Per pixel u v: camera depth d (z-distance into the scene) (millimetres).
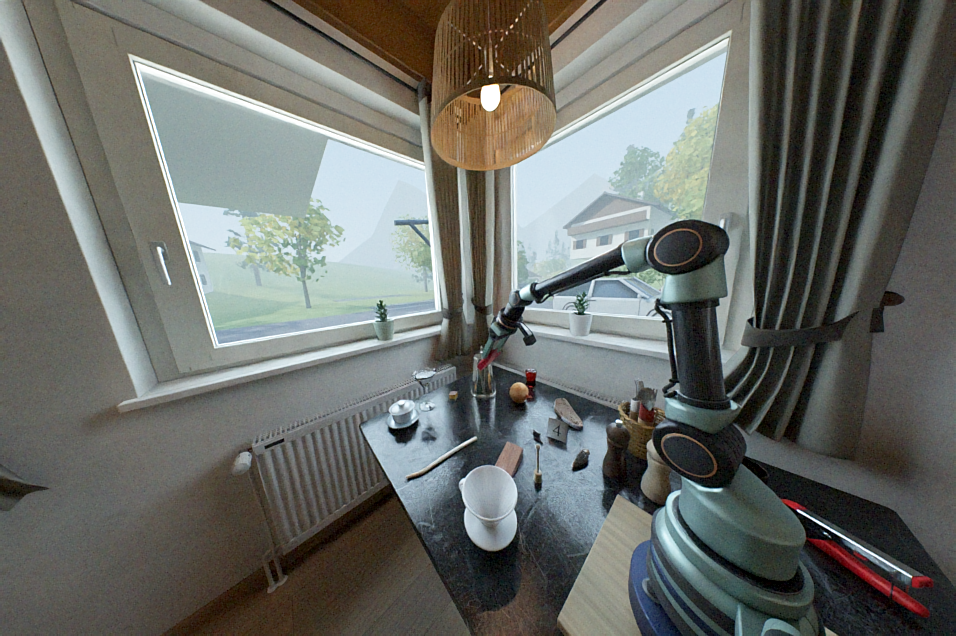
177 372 810
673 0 737
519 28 520
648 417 589
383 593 886
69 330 593
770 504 233
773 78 545
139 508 704
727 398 251
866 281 491
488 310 1432
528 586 372
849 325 515
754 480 252
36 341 565
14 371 551
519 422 794
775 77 545
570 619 323
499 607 350
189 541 787
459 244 1321
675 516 287
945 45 396
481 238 1351
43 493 594
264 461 827
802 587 219
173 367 802
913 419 522
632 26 809
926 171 444
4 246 527
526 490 540
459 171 1419
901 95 430
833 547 385
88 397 623
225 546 853
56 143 583
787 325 590
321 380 1014
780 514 226
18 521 575
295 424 912
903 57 428
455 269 1356
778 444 680
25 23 568
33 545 592
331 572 960
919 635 304
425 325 1527
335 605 860
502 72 1141
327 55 899
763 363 625
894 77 441
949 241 464
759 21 519
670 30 776
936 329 487
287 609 856
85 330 609
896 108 436
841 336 526
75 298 594
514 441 703
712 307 245
